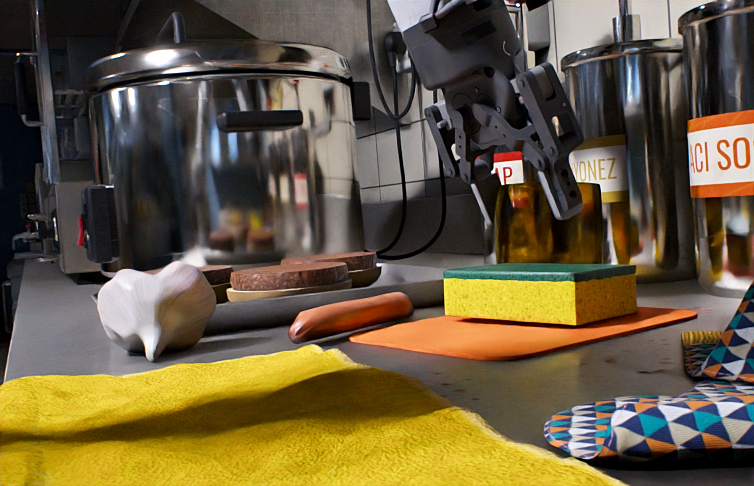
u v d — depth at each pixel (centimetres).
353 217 102.7
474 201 123.2
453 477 23.7
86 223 100.3
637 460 23.9
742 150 55.5
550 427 28.3
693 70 58.6
